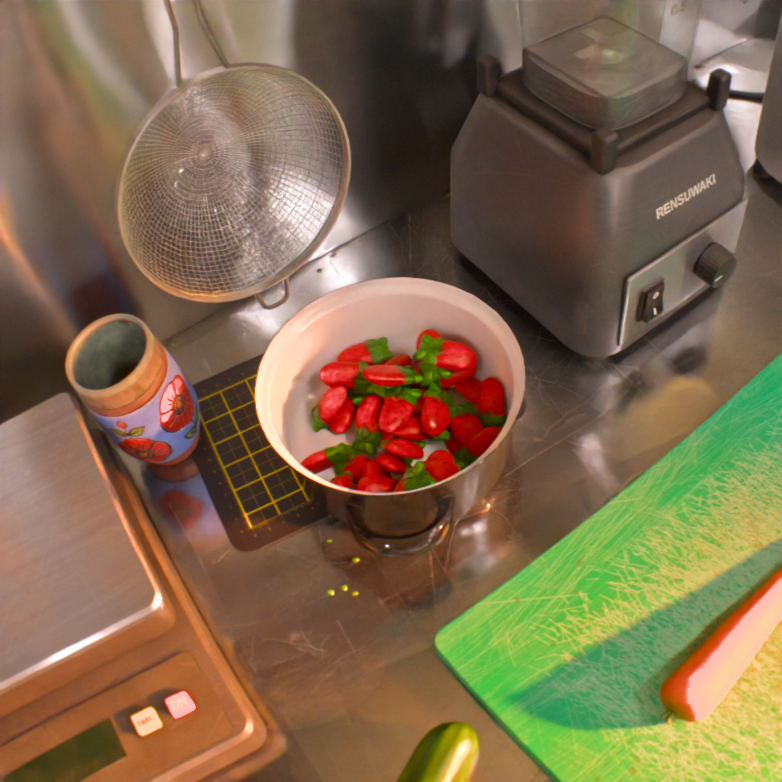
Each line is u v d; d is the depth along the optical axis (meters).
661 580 0.543
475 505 0.611
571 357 0.710
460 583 0.564
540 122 0.632
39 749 0.419
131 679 0.460
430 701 0.499
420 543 0.523
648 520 0.578
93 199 0.603
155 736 0.432
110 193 0.611
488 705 0.483
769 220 0.825
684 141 0.619
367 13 0.676
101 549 0.477
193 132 0.632
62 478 0.515
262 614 0.546
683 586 0.538
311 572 0.571
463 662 0.506
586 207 0.604
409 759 0.448
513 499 0.613
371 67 0.713
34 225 0.577
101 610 0.445
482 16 0.761
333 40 0.670
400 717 0.490
